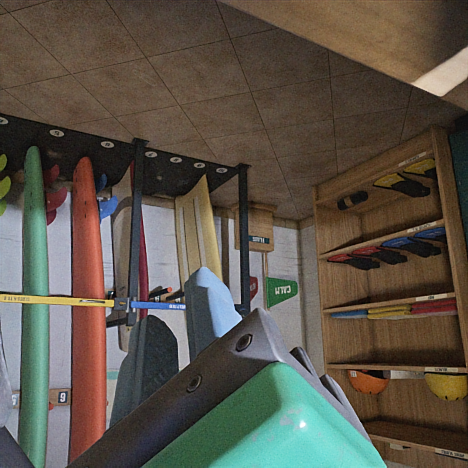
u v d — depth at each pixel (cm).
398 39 21.6
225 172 258.4
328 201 271.2
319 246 270.7
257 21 142.2
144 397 12.5
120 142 220.8
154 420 9.3
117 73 167.9
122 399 12.8
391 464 253.2
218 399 8.2
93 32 146.4
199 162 244.6
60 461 231.9
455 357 226.0
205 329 12.3
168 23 142.7
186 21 142.0
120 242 249.7
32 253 199.3
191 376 9.5
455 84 25.2
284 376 7.4
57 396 235.9
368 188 250.3
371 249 240.2
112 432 10.2
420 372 216.5
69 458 234.4
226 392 8.2
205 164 247.3
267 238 314.5
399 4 19.4
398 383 254.5
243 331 9.4
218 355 9.4
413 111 196.2
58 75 168.8
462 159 190.8
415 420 241.9
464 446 187.8
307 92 181.2
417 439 203.7
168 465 7.7
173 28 145.0
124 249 242.9
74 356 229.1
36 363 183.7
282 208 326.1
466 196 187.1
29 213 208.9
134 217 209.3
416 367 199.3
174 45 152.9
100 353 196.0
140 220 210.5
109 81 172.8
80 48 154.0
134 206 210.6
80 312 220.1
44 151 229.8
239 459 6.8
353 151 234.7
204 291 14.4
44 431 178.7
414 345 248.2
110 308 264.5
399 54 22.6
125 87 176.7
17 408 225.4
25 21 141.4
